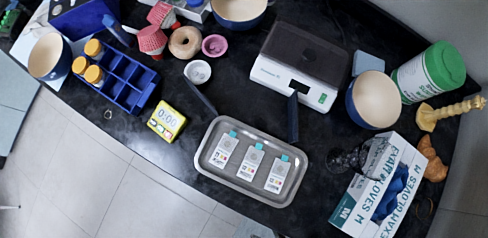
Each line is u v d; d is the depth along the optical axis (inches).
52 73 16.70
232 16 20.28
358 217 15.10
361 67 19.43
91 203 49.46
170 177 51.06
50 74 16.60
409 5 16.13
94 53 17.75
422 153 17.39
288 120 18.86
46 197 49.22
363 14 19.88
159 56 19.53
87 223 48.51
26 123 52.69
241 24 17.52
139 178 50.87
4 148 45.71
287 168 18.01
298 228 17.58
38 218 48.03
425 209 17.74
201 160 18.14
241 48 20.20
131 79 18.64
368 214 15.13
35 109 53.46
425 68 14.61
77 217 48.67
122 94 18.51
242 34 20.46
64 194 49.59
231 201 17.94
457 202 15.65
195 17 19.94
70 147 51.79
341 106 19.39
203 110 19.19
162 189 50.54
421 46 18.58
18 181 49.61
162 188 50.58
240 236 38.04
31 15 21.24
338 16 21.06
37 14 20.06
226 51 20.14
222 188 18.12
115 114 19.05
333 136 18.92
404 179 14.64
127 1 21.20
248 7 20.22
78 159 51.30
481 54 14.47
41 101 53.90
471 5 11.67
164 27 19.31
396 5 17.08
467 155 16.77
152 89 18.09
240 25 17.68
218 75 19.73
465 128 18.34
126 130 18.82
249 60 20.01
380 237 14.80
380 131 19.04
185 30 19.48
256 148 18.19
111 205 49.55
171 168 18.33
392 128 19.10
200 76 19.38
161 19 18.37
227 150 18.21
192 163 18.43
